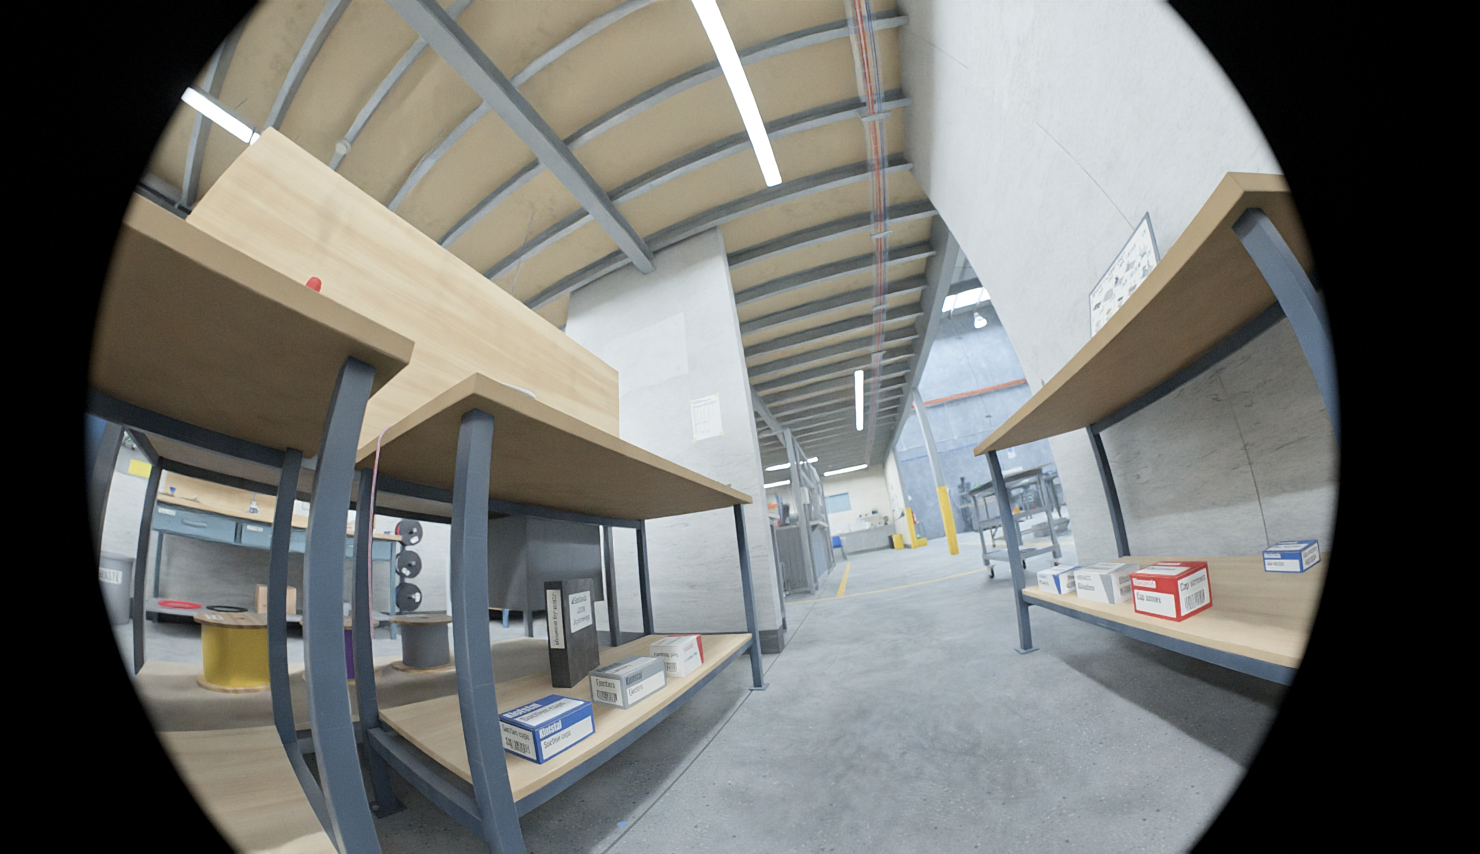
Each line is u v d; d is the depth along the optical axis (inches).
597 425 72.83
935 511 485.36
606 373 79.77
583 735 21.52
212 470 23.07
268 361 10.16
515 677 41.93
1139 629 16.84
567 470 33.25
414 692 30.34
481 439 18.91
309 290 9.04
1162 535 29.46
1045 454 431.52
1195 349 18.07
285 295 8.06
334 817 5.46
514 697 29.14
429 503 49.29
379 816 14.50
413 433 20.82
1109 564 26.68
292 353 10.39
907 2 43.04
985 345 509.03
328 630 8.73
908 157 88.82
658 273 120.43
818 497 280.52
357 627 21.13
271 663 13.20
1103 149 24.04
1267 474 12.29
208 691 11.77
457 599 15.59
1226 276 8.64
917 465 513.55
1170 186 16.92
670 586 88.66
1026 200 45.90
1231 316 12.14
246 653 17.47
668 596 88.12
